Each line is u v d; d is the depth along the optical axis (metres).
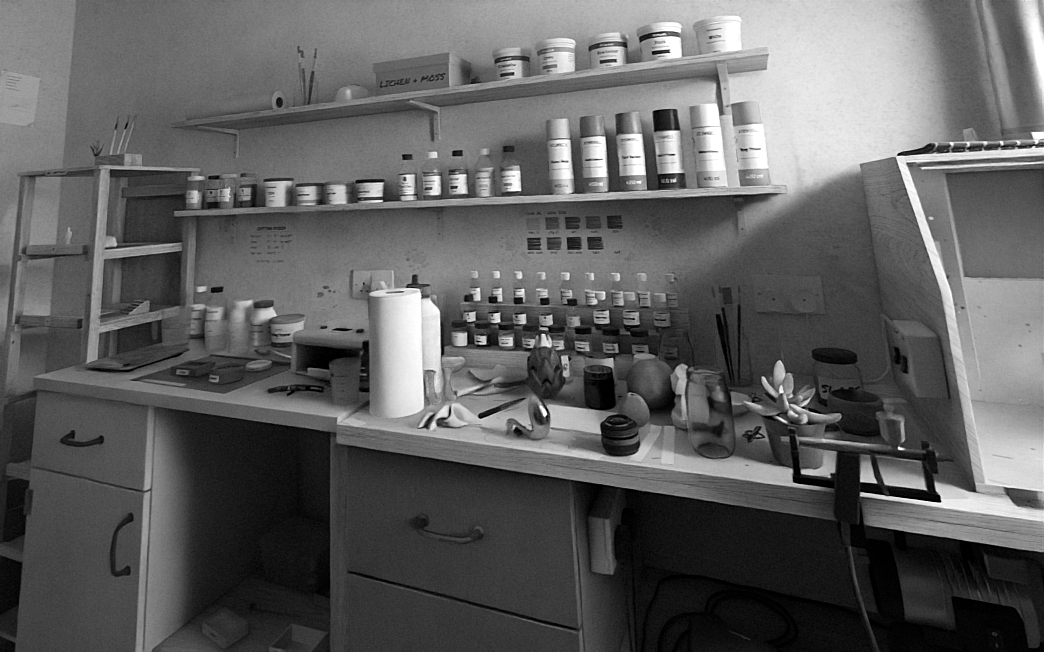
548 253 1.641
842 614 1.212
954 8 1.341
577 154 1.649
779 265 1.408
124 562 1.387
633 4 1.646
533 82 1.522
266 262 2.042
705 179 1.385
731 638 1.065
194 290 2.160
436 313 1.350
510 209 1.706
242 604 1.507
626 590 1.042
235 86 2.226
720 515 1.383
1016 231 1.125
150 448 1.420
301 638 1.361
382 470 1.136
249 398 1.341
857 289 1.338
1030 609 0.891
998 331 1.104
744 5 1.526
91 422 1.500
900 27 1.378
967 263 1.152
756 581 1.335
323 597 1.488
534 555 0.999
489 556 1.030
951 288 1.141
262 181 2.103
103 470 1.458
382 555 1.111
